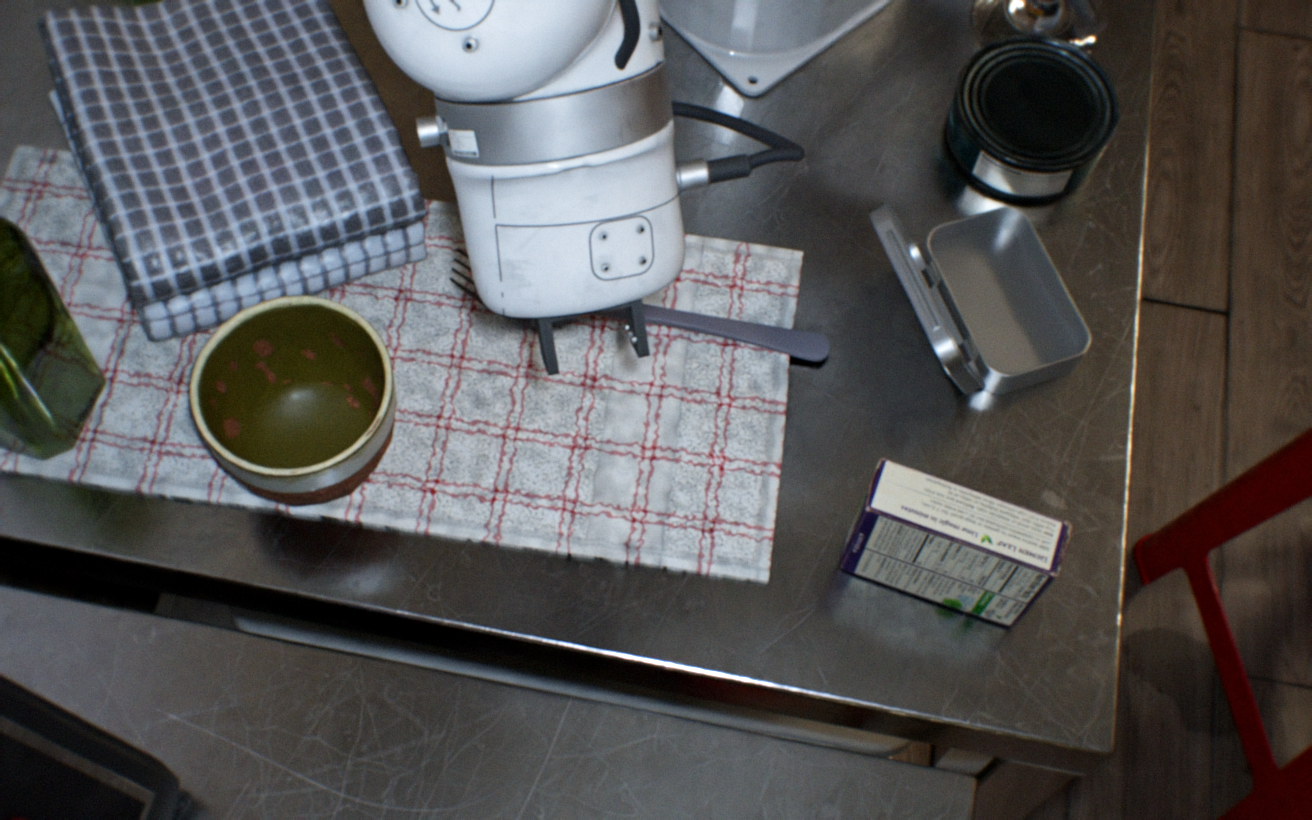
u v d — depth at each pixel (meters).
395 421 0.770
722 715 1.094
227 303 0.758
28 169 0.826
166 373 0.777
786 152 0.547
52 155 0.830
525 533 0.747
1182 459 1.666
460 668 1.103
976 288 0.817
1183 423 1.684
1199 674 1.565
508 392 0.779
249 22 0.798
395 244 0.781
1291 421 1.689
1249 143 1.844
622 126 0.500
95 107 0.752
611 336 0.794
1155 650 1.574
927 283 0.817
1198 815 1.506
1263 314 1.745
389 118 0.762
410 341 0.789
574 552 0.744
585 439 0.769
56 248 0.806
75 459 0.756
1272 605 1.599
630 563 0.746
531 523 0.749
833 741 1.091
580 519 0.751
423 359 0.785
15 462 0.755
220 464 0.757
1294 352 1.726
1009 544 0.679
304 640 1.108
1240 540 1.629
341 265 0.774
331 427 0.756
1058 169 0.815
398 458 0.762
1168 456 1.667
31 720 0.585
